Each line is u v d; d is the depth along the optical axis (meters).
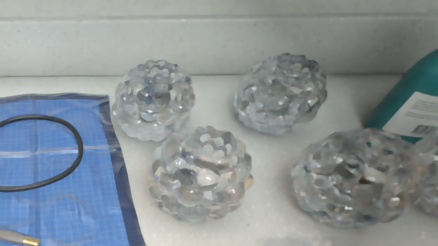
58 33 0.472
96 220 0.342
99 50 0.490
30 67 0.512
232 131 0.430
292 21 0.454
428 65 0.353
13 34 0.474
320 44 0.477
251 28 0.462
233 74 0.516
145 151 0.409
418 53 0.485
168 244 0.324
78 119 0.448
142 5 0.460
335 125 0.434
